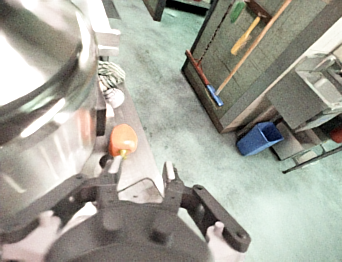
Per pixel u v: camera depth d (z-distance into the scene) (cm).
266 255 134.2
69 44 23.6
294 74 122.5
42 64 20.0
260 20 132.3
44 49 20.6
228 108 171.5
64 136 25.3
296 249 145.6
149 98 180.8
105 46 68.2
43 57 20.3
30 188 26.5
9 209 26.9
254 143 166.3
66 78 23.3
